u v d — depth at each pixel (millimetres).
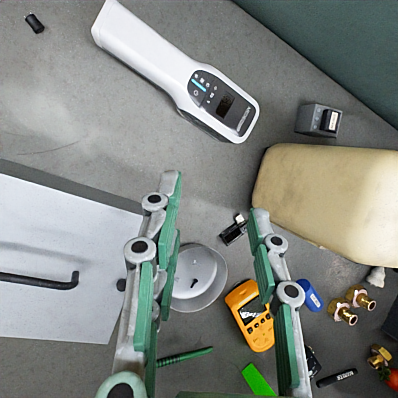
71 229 281
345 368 675
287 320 127
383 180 238
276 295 141
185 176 398
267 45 400
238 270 474
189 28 353
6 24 284
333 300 586
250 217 192
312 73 440
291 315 130
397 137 553
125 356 91
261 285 155
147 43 283
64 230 279
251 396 84
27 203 261
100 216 290
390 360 656
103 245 298
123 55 283
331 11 321
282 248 163
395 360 764
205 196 417
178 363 471
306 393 108
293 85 432
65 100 319
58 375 393
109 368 422
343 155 280
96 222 290
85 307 306
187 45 357
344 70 428
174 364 468
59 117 321
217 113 336
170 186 161
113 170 358
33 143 317
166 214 142
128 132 354
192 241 426
